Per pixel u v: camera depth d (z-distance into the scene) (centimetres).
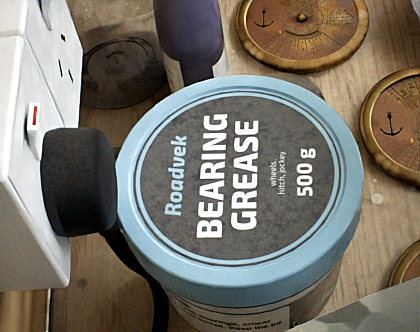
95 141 29.9
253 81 37.0
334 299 40.3
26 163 27.8
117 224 33.6
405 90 45.8
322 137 35.2
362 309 31.8
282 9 49.7
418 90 45.7
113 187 31.1
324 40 48.1
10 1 29.5
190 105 36.8
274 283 32.1
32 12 30.0
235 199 34.1
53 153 29.4
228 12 50.7
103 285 42.0
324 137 35.2
